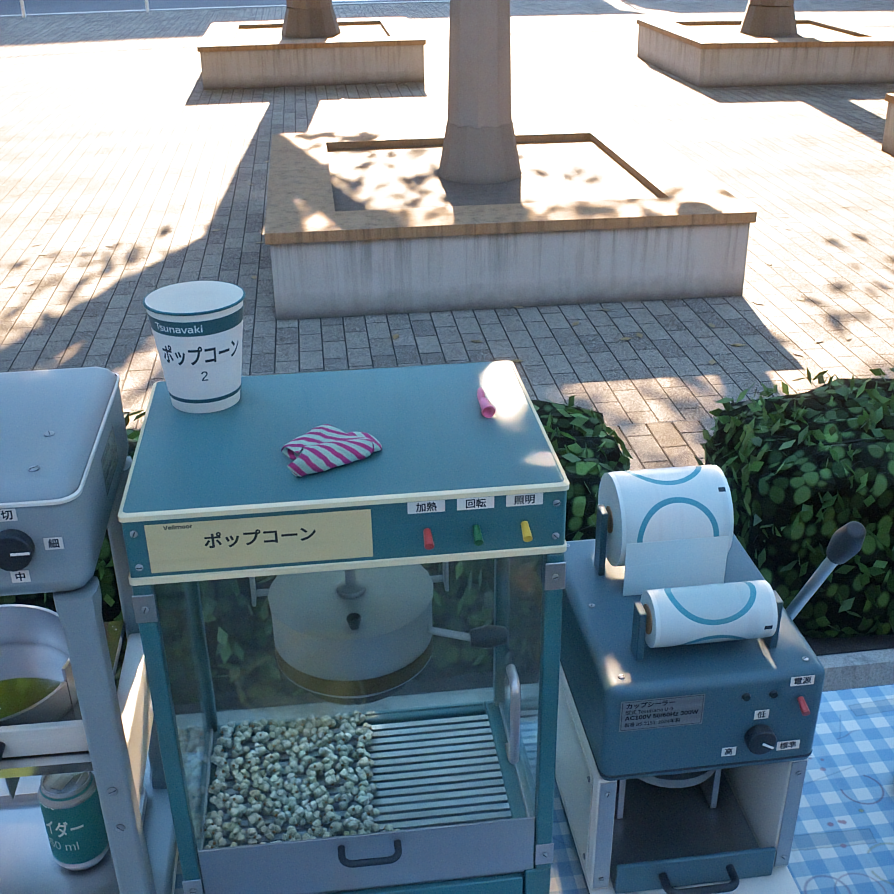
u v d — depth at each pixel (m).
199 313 1.102
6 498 0.946
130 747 1.148
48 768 1.093
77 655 1.025
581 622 1.253
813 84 10.978
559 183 5.816
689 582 1.294
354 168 6.177
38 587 0.986
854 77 10.997
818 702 1.186
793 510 1.988
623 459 1.999
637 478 1.281
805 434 2.040
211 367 1.140
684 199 5.346
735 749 1.197
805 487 1.963
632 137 6.664
